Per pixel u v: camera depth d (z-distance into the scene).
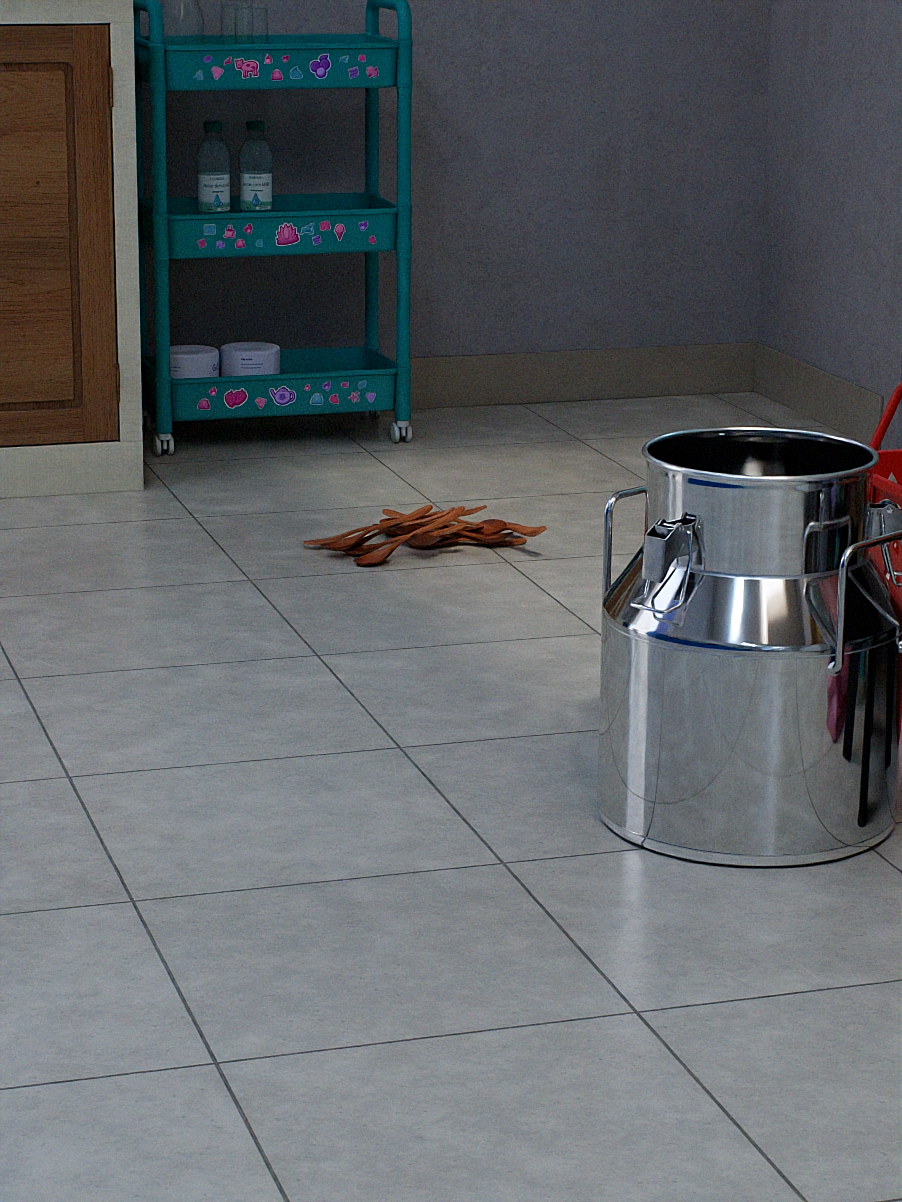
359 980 2.606
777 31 5.224
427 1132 2.300
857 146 4.925
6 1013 2.525
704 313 5.367
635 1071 2.419
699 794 2.888
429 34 5.059
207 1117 2.323
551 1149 2.273
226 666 3.593
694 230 5.316
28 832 2.985
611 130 5.212
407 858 2.920
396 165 5.105
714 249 5.338
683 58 5.218
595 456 4.847
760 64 5.267
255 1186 2.205
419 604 3.894
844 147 4.977
